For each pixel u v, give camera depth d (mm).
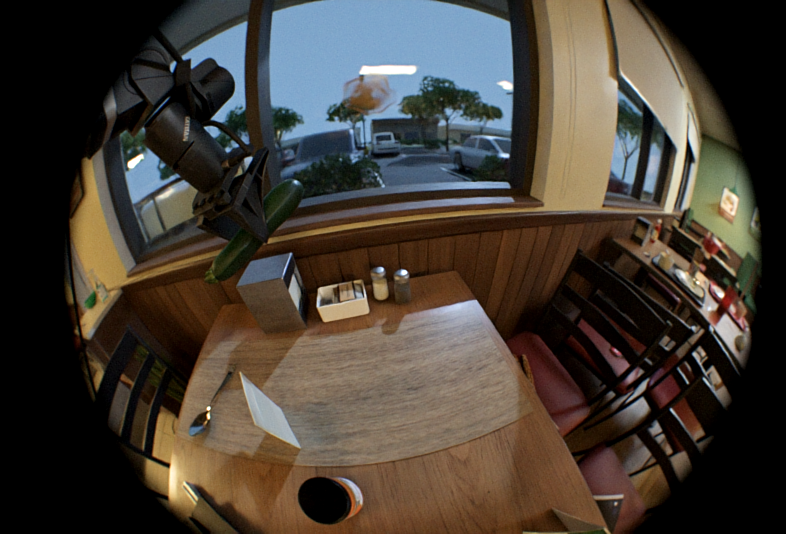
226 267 194
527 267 801
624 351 339
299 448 210
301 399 287
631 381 405
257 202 208
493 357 363
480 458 208
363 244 564
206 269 455
